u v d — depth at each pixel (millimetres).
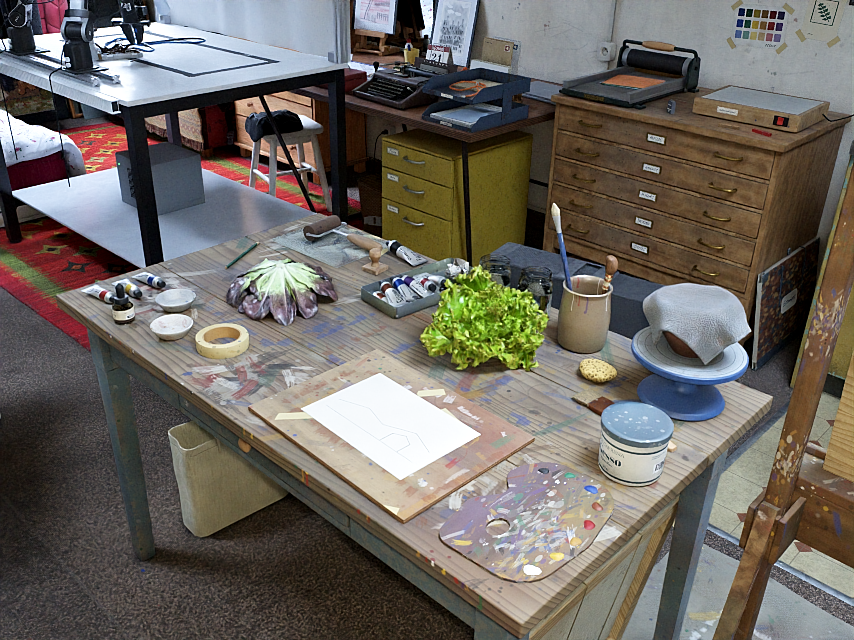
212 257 2041
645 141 3064
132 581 2106
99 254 3874
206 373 1570
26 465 2504
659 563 2200
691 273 3110
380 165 4967
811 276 3297
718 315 1384
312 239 2114
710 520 2353
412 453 1349
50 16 5109
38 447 2583
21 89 5730
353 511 1256
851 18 2989
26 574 2119
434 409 1462
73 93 2928
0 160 3789
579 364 1629
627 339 1722
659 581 2144
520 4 3936
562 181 3381
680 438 1419
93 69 2996
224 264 2006
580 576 1148
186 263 2006
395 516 1223
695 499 1629
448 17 4218
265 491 2341
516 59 3496
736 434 1452
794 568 2194
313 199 4590
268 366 1597
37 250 3898
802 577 2166
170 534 2258
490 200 3544
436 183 3388
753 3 3205
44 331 3228
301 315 1784
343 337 1703
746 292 2983
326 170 4796
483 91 3088
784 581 2155
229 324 1691
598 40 3714
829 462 1226
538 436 1415
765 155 2774
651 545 1751
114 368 1897
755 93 3087
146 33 3884
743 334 1385
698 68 3332
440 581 1155
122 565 2153
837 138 3091
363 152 4980
